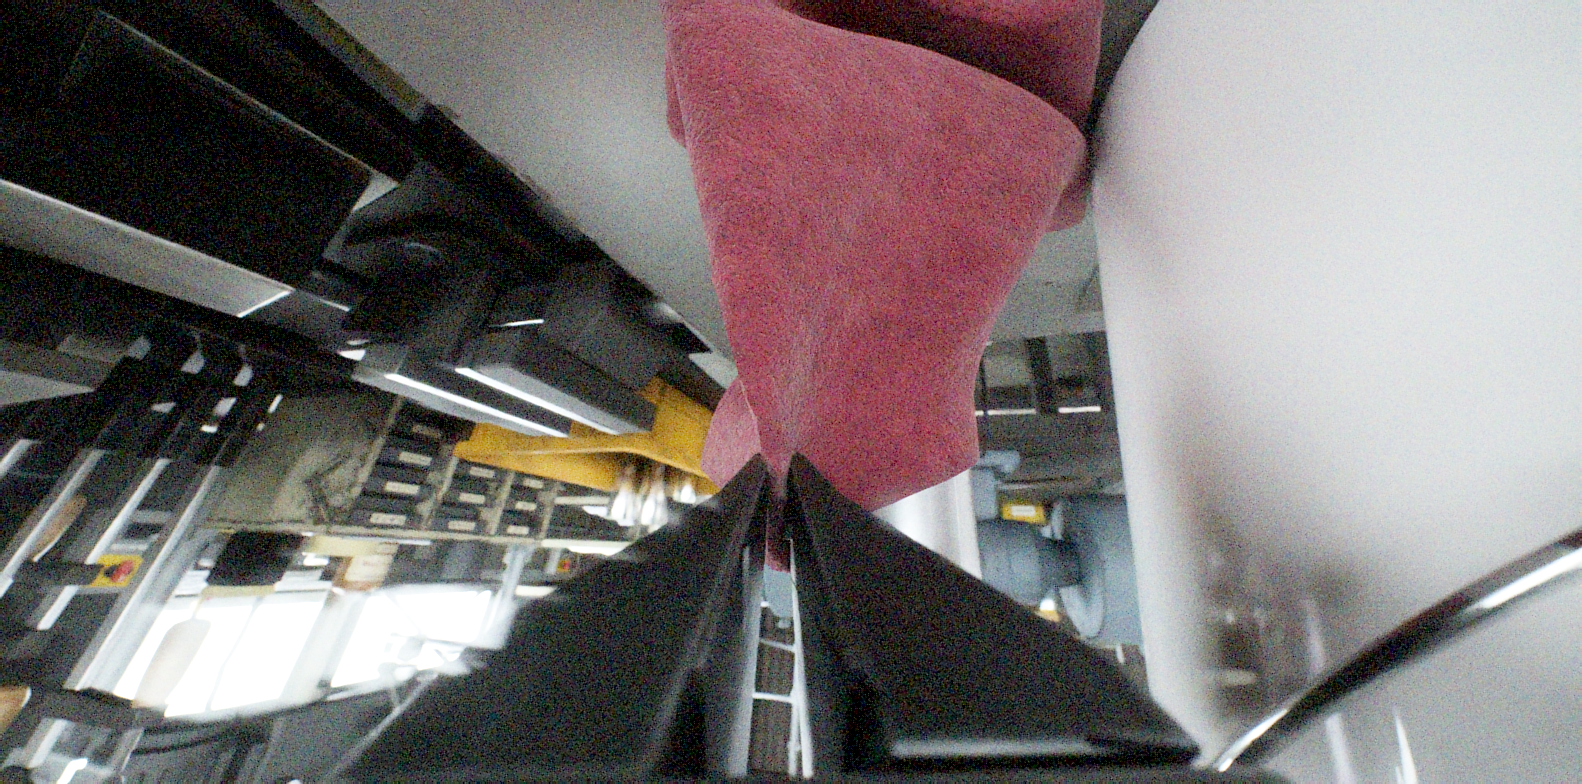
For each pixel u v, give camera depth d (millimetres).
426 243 360
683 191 208
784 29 99
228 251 232
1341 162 75
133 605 508
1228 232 92
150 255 223
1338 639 63
